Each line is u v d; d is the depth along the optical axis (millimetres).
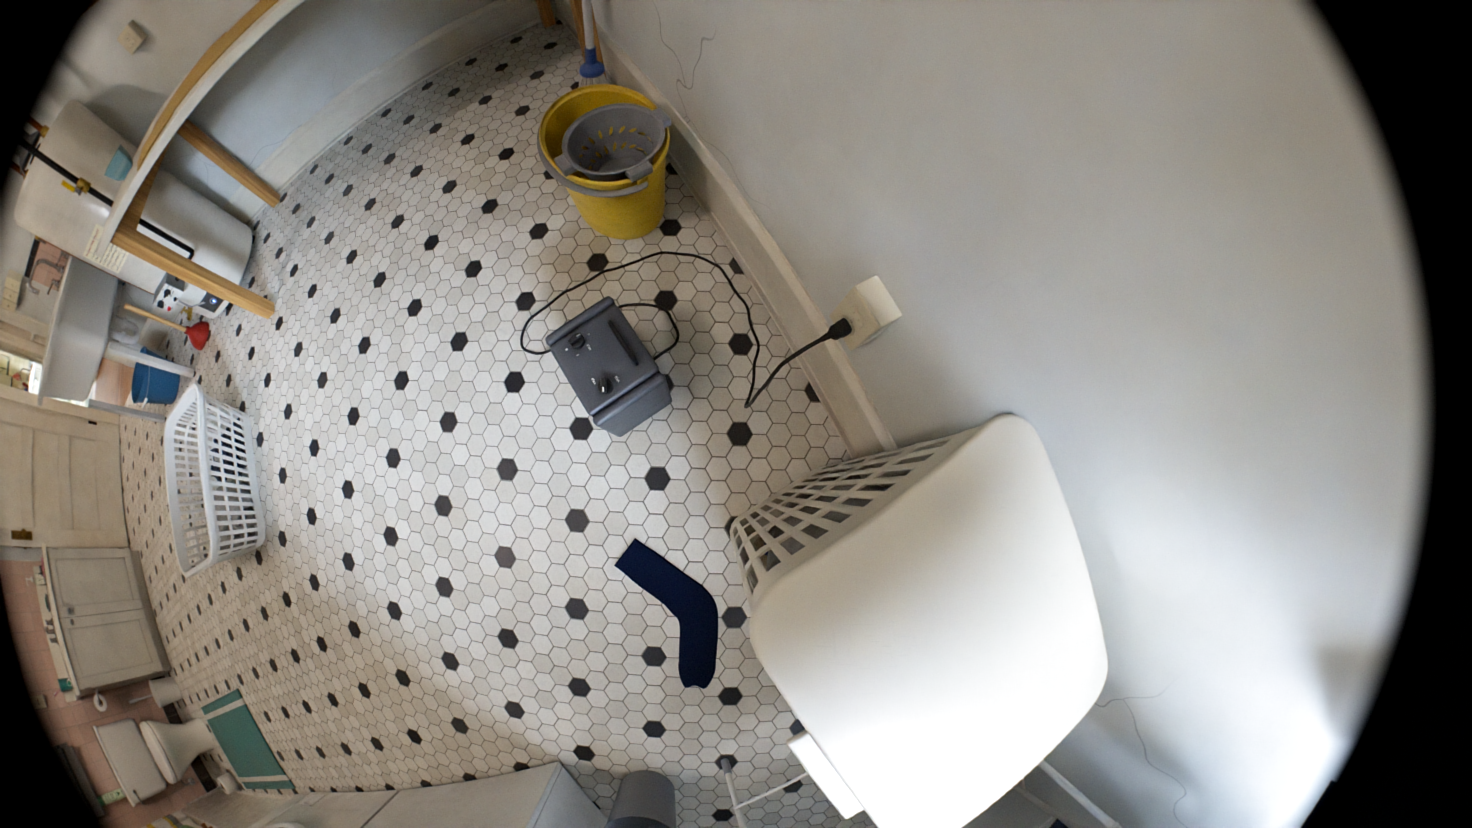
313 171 1071
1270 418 97
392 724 768
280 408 911
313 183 1059
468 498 895
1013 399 404
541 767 752
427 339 956
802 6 344
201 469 605
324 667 781
